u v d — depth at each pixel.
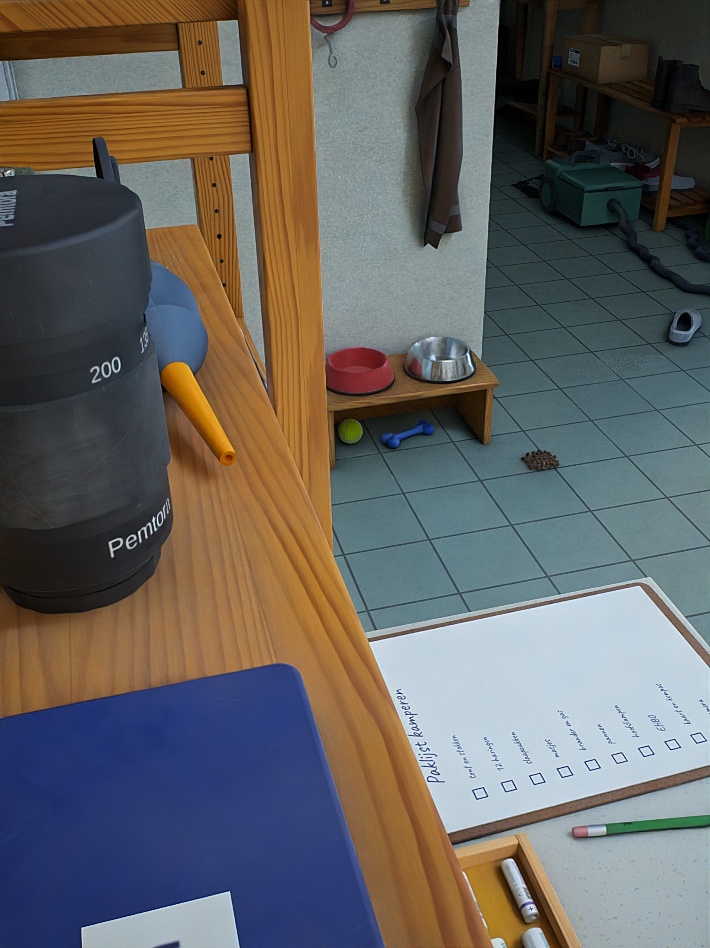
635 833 0.695
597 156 4.096
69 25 0.647
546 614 0.892
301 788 0.223
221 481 0.376
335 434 2.605
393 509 2.297
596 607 0.899
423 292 2.533
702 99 3.778
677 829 0.697
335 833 0.212
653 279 3.523
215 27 1.090
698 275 3.548
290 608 0.311
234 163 2.236
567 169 4.081
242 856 0.208
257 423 0.415
